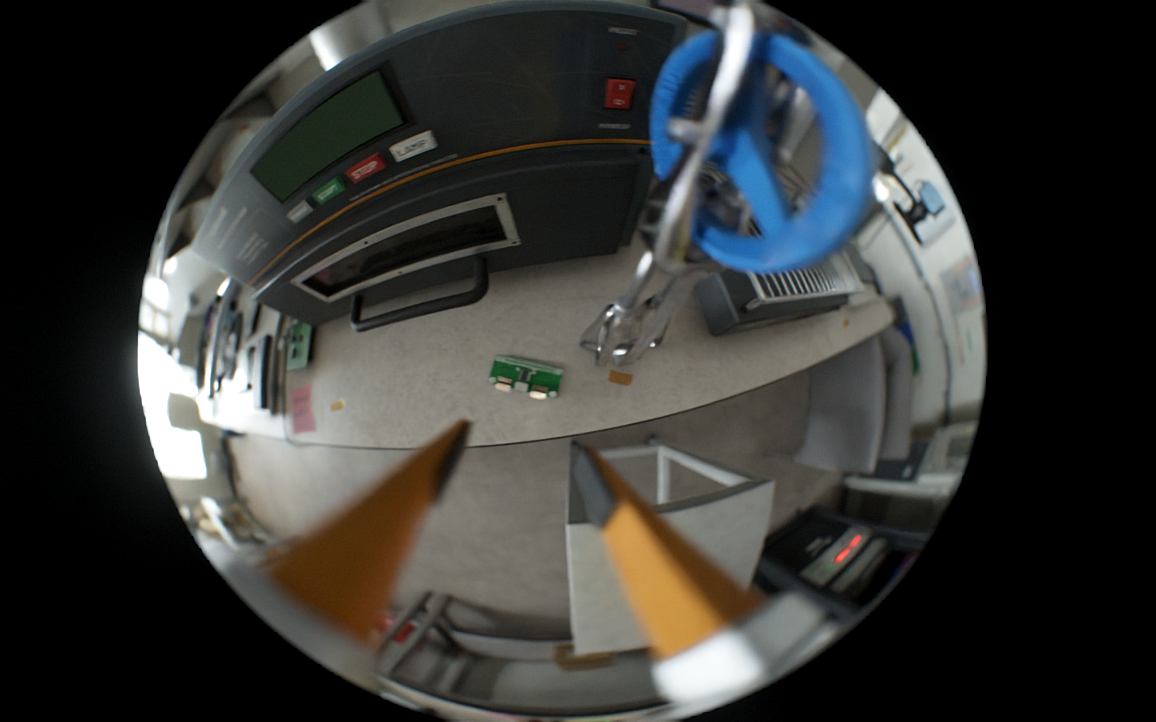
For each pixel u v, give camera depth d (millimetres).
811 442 640
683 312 234
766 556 563
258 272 103
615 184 128
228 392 204
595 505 51
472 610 714
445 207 123
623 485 52
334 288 186
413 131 77
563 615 716
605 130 103
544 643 495
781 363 214
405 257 174
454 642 482
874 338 400
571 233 175
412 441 207
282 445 997
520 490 978
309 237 112
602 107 84
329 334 244
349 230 110
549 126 97
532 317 237
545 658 425
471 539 896
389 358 231
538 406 214
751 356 219
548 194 131
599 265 251
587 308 238
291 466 952
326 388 223
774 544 639
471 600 747
